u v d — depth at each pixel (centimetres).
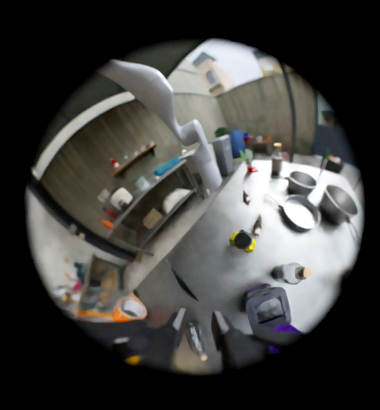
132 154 81.8
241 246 14.0
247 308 5.3
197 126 20.4
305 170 17.0
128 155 86.5
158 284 18.6
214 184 38.3
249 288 10.3
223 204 30.6
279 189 21.3
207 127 155.4
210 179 36.3
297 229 11.4
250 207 23.9
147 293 16.8
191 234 27.9
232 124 184.7
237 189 32.4
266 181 26.9
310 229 8.3
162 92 7.4
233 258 16.8
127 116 56.6
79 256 49.5
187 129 21.4
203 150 26.7
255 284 10.3
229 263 16.4
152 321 9.0
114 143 65.2
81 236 50.9
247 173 36.5
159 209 143.5
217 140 115.8
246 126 161.7
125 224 113.2
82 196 54.0
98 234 80.1
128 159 81.3
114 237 68.7
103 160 63.9
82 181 49.5
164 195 150.3
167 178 143.3
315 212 8.7
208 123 152.0
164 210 127.9
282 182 22.1
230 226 23.3
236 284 12.2
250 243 13.4
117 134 61.9
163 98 8.9
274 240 14.0
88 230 65.4
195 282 16.2
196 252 22.5
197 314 9.7
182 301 13.2
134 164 97.8
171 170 94.6
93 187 64.5
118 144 69.8
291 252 9.7
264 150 182.3
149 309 12.3
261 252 14.2
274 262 11.0
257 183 28.9
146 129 85.7
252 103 89.9
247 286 10.8
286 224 14.1
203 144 24.9
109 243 93.7
